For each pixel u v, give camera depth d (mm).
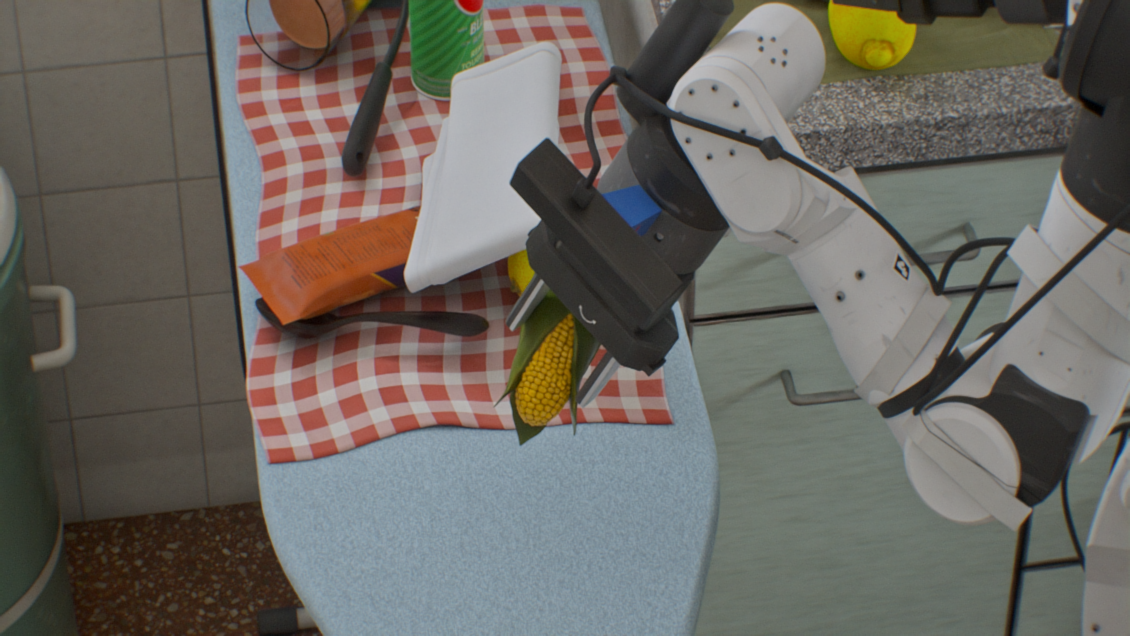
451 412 2249
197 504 3400
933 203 2534
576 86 2549
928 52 2514
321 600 2112
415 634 2088
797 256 1866
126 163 3086
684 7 1850
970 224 2551
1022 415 1806
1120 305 1761
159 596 3303
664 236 1893
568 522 2169
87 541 3364
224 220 3154
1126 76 1692
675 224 1886
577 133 2502
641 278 1796
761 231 1839
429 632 2090
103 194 3106
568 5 2638
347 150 2442
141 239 3151
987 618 2872
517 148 2321
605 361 1981
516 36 2601
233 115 2519
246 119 2513
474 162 2334
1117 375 1795
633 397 2263
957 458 1824
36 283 3163
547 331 2015
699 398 2269
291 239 2399
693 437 2235
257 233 2404
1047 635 2903
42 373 3241
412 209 2386
